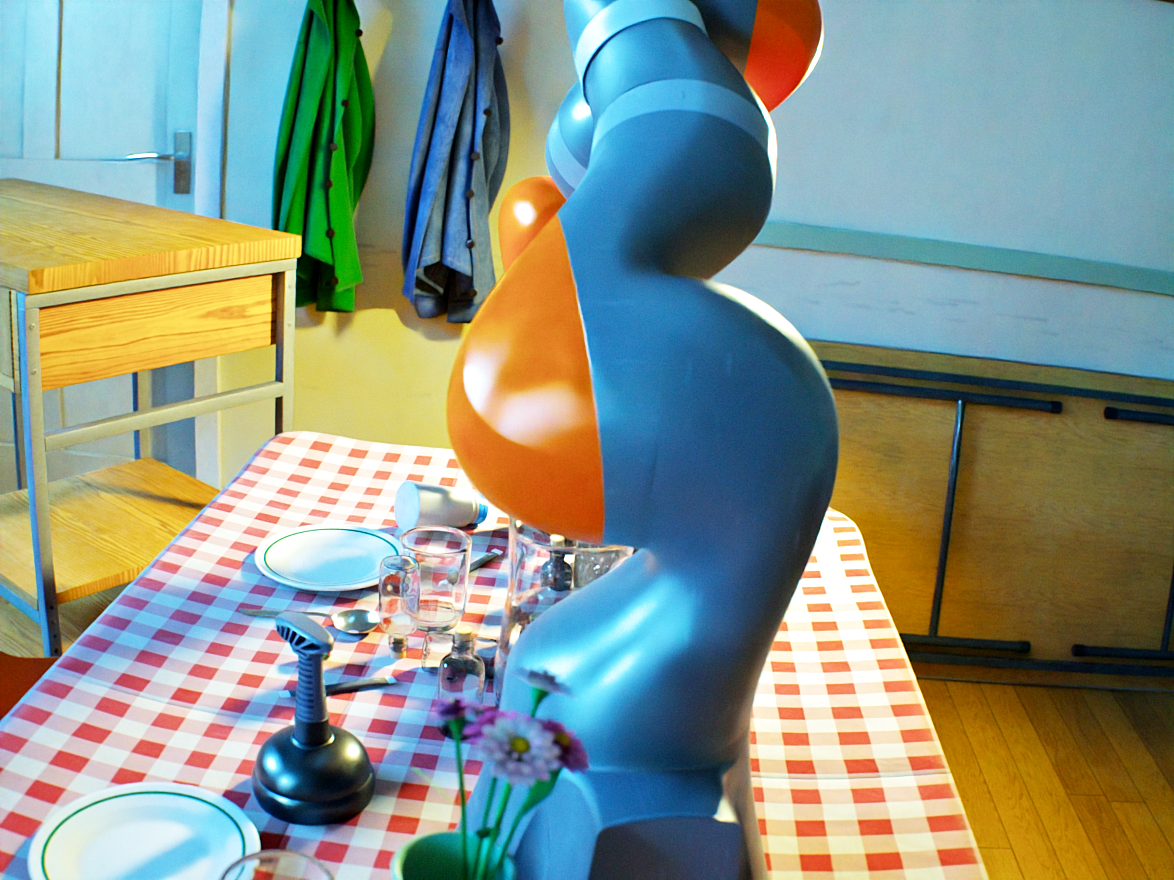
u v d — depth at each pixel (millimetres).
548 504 695
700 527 689
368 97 2514
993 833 2102
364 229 2641
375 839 870
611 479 674
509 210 1264
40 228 1831
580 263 719
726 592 706
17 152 2721
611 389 665
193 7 2585
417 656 1152
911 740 1041
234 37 2527
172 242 1768
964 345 2636
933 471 2646
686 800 702
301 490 1525
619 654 728
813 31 950
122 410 2905
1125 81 2434
